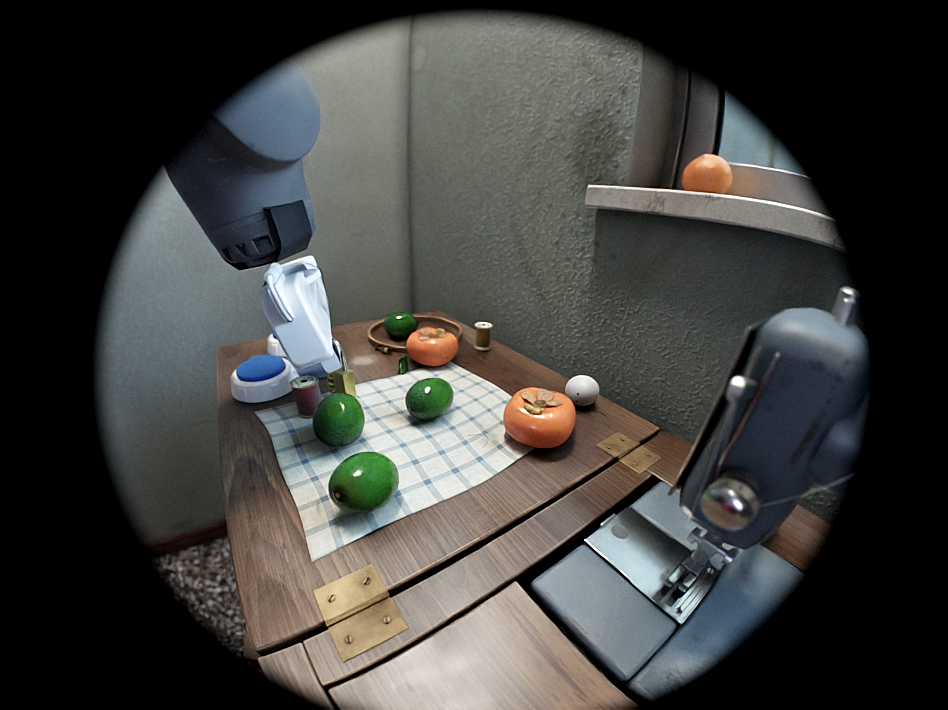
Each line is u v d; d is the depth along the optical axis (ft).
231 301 2.439
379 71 2.257
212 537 3.116
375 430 1.234
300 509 0.893
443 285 2.798
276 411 1.300
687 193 1.092
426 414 1.225
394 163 2.682
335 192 2.531
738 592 0.690
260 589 0.681
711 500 0.452
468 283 2.497
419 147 2.536
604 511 0.952
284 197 0.876
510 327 2.238
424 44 2.108
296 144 0.772
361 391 1.471
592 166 1.451
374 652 0.594
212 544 3.094
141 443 2.405
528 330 2.103
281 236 0.891
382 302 3.199
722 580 0.725
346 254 2.808
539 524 0.904
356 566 0.764
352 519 0.882
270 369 1.386
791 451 0.414
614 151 1.345
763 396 0.432
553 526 0.899
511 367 1.763
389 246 2.995
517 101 1.660
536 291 1.960
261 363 1.418
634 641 0.611
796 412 0.400
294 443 1.139
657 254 1.340
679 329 1.353
